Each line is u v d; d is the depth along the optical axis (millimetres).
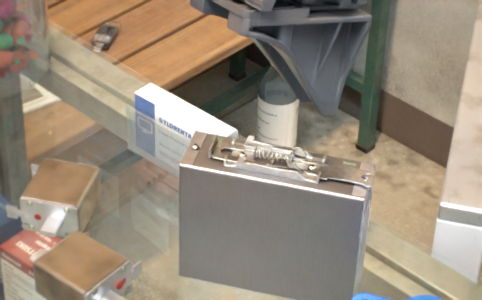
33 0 2119
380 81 2458
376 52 2401
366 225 883
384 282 946
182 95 2680
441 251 1024
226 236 884
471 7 2295
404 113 2529
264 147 870
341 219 849
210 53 2012
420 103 2487
